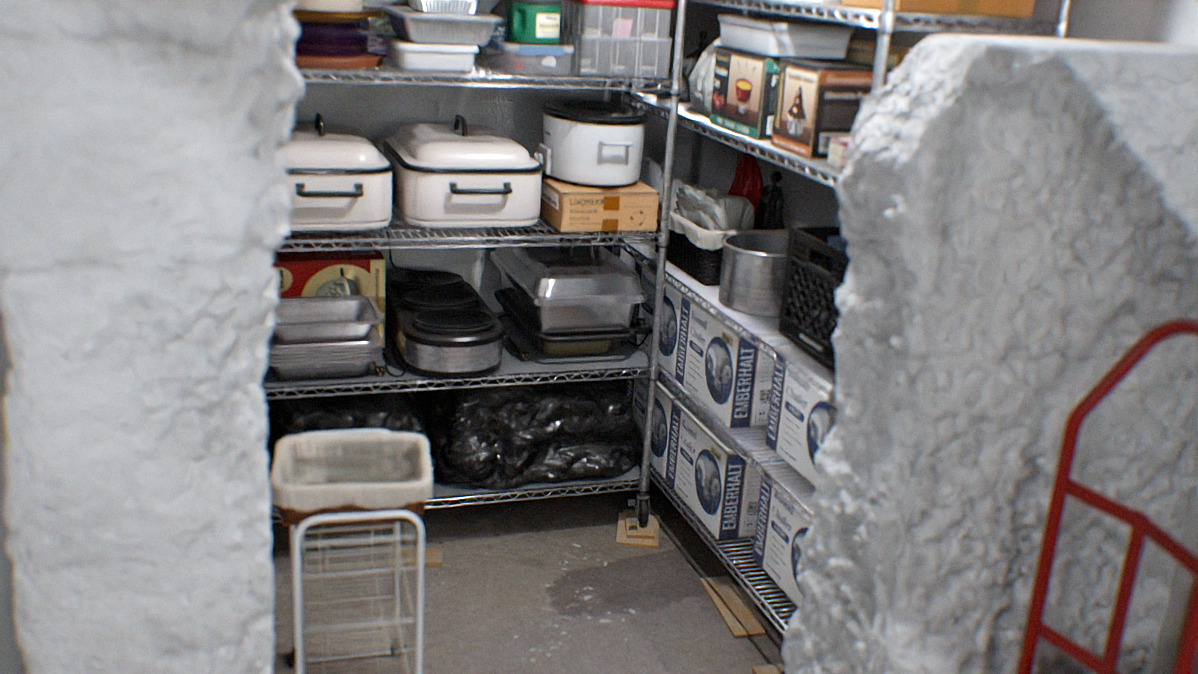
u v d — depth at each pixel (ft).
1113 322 6.846
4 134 5.474
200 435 6.267
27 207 5.603
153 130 5.677
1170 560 7.714
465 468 11.213
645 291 12.159
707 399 10.762
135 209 5.795
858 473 7.351
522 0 10.126
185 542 6.376
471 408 11.239
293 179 9.915
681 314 11.265
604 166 10.866
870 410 7.192
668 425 11.696
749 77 9.694
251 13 5.708
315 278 11.067
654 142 13.403
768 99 9.529
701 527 10.930
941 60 6.605
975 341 6.609
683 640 10.077
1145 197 6.710
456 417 11.246
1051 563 6.733
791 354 9.217
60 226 5.675
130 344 5.994
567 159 10.973
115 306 5.882
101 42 5.517
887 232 6.728
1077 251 6.726
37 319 5.771
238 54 5.737
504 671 9.486
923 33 10.085
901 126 6.652
